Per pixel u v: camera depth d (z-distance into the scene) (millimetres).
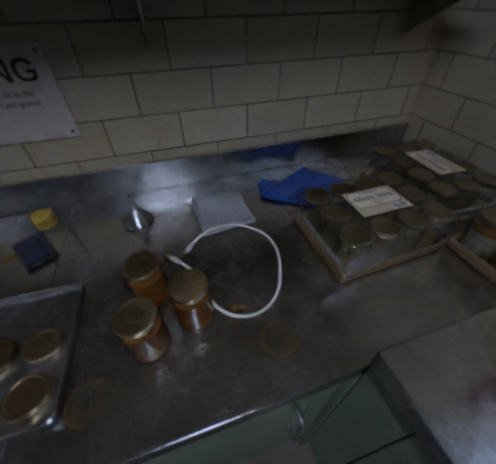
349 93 833
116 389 405
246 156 845
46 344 444
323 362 432
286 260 597
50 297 524
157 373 422
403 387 333
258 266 585
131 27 568
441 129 868
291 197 770
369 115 912
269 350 447
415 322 482
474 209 660
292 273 569
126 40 579
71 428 369
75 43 557
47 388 393
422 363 354
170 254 614
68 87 601
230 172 866
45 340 449
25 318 491
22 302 515
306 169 887
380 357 363
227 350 448
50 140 658
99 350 450
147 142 736
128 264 459
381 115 928
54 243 646
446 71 815
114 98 643
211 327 479
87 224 698
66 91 605
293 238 650
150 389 405
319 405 604
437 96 858
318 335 466
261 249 623
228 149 828
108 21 551
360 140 950
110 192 780
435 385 334
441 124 865
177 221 703
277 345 453
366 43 748
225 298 524
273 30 655
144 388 406
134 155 748
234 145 825
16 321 486
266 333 469
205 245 635
